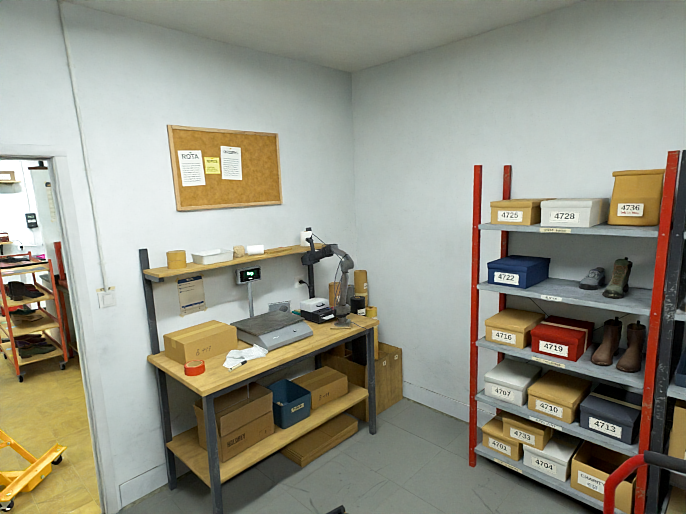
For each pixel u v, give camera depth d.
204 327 2.562
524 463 2.553
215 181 2.716
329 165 3.435
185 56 2.520
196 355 2.366
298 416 2.737
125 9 2.185
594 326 2.521
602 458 2.572
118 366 2.427
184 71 2.524
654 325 1.944
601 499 2.263
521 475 2.667
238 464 2.363
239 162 2.824
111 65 2.252
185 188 2.580
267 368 2.314
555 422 2.346
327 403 2.969
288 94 3.074
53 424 3.484
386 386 3.437
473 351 2.607
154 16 2.276
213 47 2.637
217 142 2.699
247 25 2.427
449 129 2.968
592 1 2.293
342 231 3.623
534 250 2.690
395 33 2.643
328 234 3.507
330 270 3.567
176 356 2.390
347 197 3.624
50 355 4.426
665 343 1.927
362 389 3.150
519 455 2.593
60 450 2.957
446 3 2.240
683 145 2.124
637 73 2.205
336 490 2.587
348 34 2.625
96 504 2.578
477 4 2.274
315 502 2.499
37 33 2.028
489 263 2.500
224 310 2.876
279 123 3.043
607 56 2.280
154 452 2.635
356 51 2.961
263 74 2.909
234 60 2.745
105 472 2.433
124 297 2.410
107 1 2.094
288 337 2.583
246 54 2.803
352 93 3.533
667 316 1.906
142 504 2.554
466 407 3.217
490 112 2.751
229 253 2.608
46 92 2.070
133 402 2.510
